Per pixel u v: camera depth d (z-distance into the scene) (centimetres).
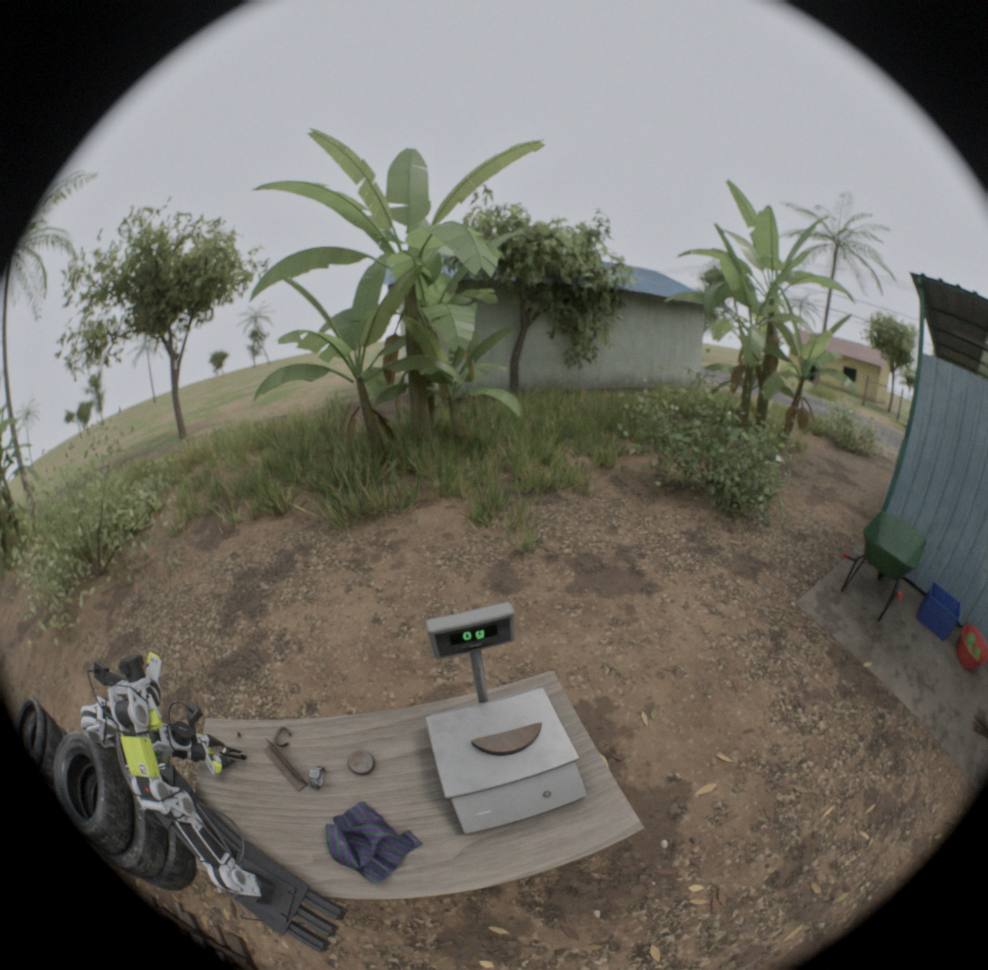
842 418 537.0
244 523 303.9
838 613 172.0
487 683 164.7
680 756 116.8
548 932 47.0
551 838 50.9
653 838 82.3
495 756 64.2
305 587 225.5
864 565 210.3
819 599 189.5
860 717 96.3
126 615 152.4
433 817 55.3
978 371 139.4
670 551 264.0
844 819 48.8
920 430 153.0
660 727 133.4
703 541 273.3
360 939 32.7
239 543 270.2
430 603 219.5
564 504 339.2
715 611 200.0
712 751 115.0
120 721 20.1
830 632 159.6
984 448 80.4
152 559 227.2
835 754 85.4
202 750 45.7
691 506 328.9
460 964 30.1
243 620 186.1
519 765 62.1
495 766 61.8
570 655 180.7
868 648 135.2
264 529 295.1
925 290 113.3
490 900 62.0
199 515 315.6
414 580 240.1
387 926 43.1
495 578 243.2
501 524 308.3
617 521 308.6
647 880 64.1
